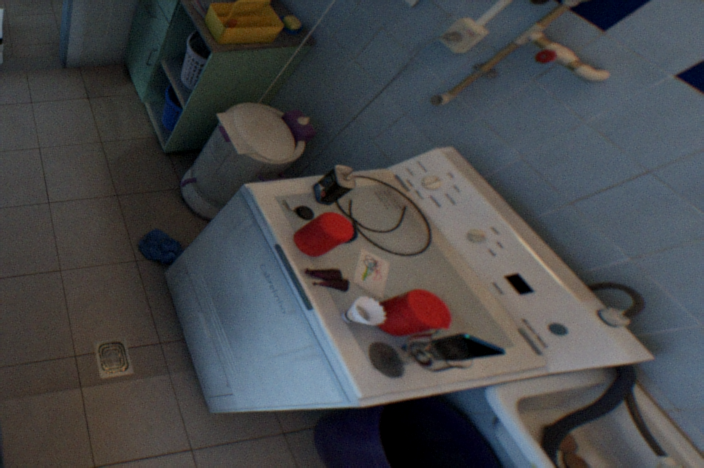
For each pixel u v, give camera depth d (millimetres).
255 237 1157
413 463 1390
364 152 1528
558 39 975
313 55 1725
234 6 1608
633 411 863
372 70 1463
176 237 2048
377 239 1062
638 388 897
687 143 807
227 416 1586
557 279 928
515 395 882
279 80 1887
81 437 1533
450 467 1281
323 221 956
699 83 787
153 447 1520
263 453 1517
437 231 1082
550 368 895
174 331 1773
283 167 1649
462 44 1144
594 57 920
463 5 1163
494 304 966
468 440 1240
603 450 915
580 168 960
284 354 1081
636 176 877
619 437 897
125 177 2264
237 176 1744
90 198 2176
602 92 913
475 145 1168
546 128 1013
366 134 1513
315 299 963
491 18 1102
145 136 2451
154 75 2317
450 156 1141
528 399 899
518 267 976
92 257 1972
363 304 896
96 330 1768
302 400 1029
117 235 2047
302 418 1588
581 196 963
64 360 1692
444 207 1105
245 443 1534
